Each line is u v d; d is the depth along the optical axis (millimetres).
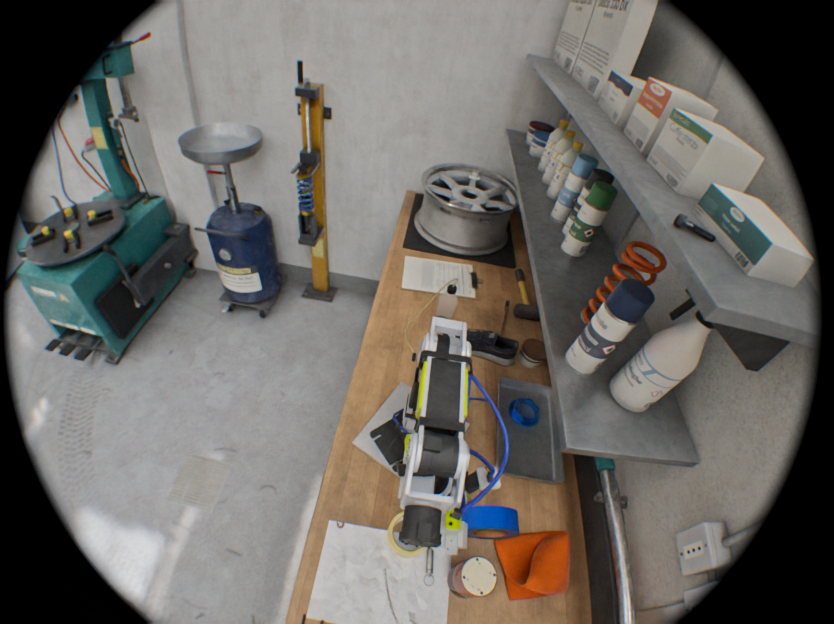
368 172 1937
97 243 1612
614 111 748
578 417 605
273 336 2238
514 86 1536
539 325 1351
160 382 1900
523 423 1040
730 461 517
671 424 618
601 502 736
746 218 372
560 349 710
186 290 2396
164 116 1735
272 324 2302
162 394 1854
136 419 1732
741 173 462
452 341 667
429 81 1568
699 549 469
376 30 1432
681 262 379
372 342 1184
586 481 898
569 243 931
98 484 1473
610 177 873
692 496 579
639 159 589
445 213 1521
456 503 464
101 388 1807
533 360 1161
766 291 355
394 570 749
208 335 2169
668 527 614
